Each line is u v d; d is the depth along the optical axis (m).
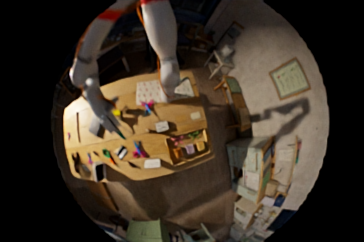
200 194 1.243
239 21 0.633
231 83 1.300
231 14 0.616
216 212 1.236
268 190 0.699
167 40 0.160
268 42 0.485
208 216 1.155
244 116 1.253
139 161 0.478
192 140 0.619
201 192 1.258
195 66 1.714
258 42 0.650
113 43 0.712
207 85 1.706
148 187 1.005
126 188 0.856
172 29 0.132
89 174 0.250
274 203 0.466
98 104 0.155
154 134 0.549
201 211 1.152
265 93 0.959
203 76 1.723
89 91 0.108
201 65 1.782
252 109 1.287
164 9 0.066
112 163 0.387
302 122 0.391
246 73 1.184
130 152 0.469
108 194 0.604
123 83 0.518
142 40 1.313
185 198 1.145
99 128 0.388
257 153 0.860
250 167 0.970
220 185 1.405
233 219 1.268
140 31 0.951
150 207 0.894
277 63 0.557
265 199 0.701
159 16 0.080
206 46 1.774
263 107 1.058
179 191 1.148
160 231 0.465
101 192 0.521
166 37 0.148
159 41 0.155
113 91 0.480
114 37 0.710
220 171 1.459
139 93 0.556
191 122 0.650
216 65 1.639
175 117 0.617
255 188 0.820
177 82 0.384
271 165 0.854
